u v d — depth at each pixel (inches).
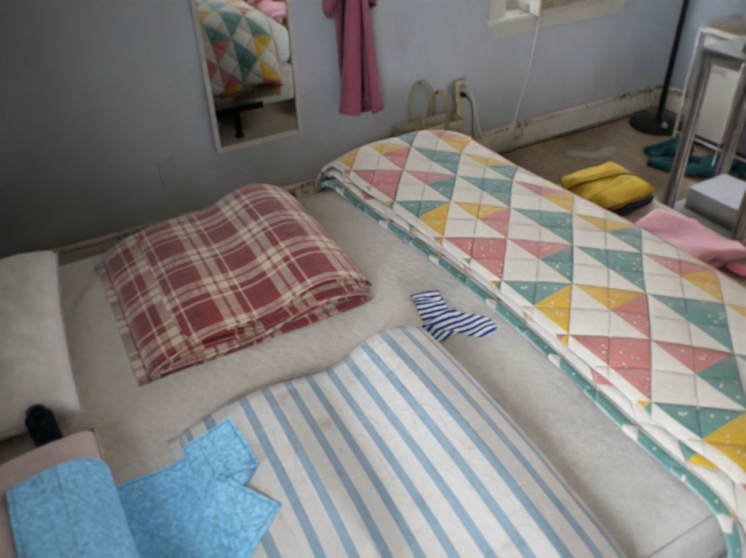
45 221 110.02
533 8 134.64
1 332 56.80
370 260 74.08
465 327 64.77
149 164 113.87
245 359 61.94
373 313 66.91
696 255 78.95
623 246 67.93
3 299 60.84
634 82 164.05
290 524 45.04
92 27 99.02
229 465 49.42
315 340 63.97
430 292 68.33
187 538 46.78
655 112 168.15
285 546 43.93
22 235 109.32
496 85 142.88
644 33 157.15
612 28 151.25
